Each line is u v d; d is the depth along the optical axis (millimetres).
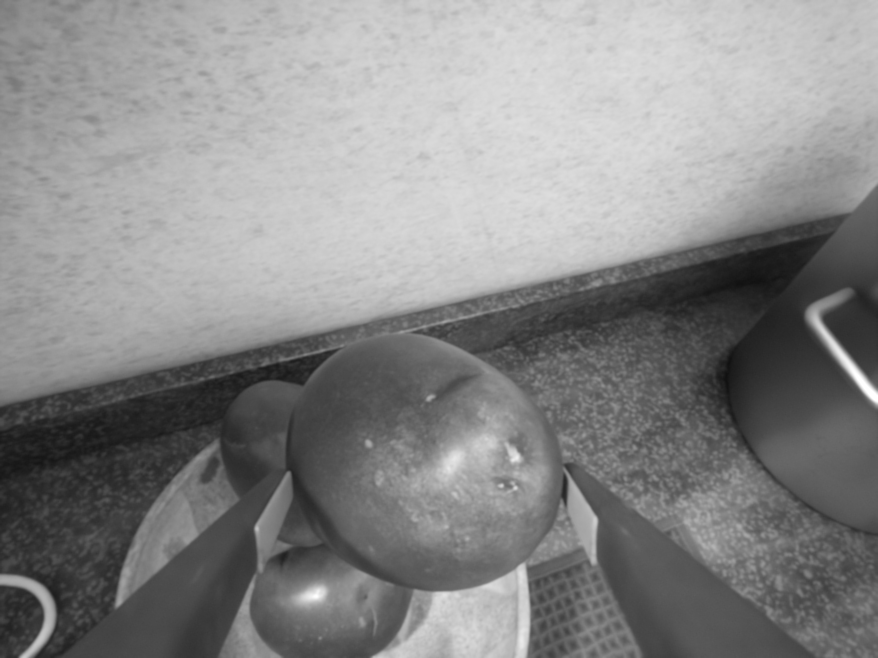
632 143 368
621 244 462
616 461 449
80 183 264
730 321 534
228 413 305
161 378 383
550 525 157
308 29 242
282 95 262
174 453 418
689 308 537
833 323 372
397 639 358
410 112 292
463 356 169
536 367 487
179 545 332
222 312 368
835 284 374
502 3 261
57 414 364
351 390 163
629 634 383
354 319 423
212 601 111
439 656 342
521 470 145
